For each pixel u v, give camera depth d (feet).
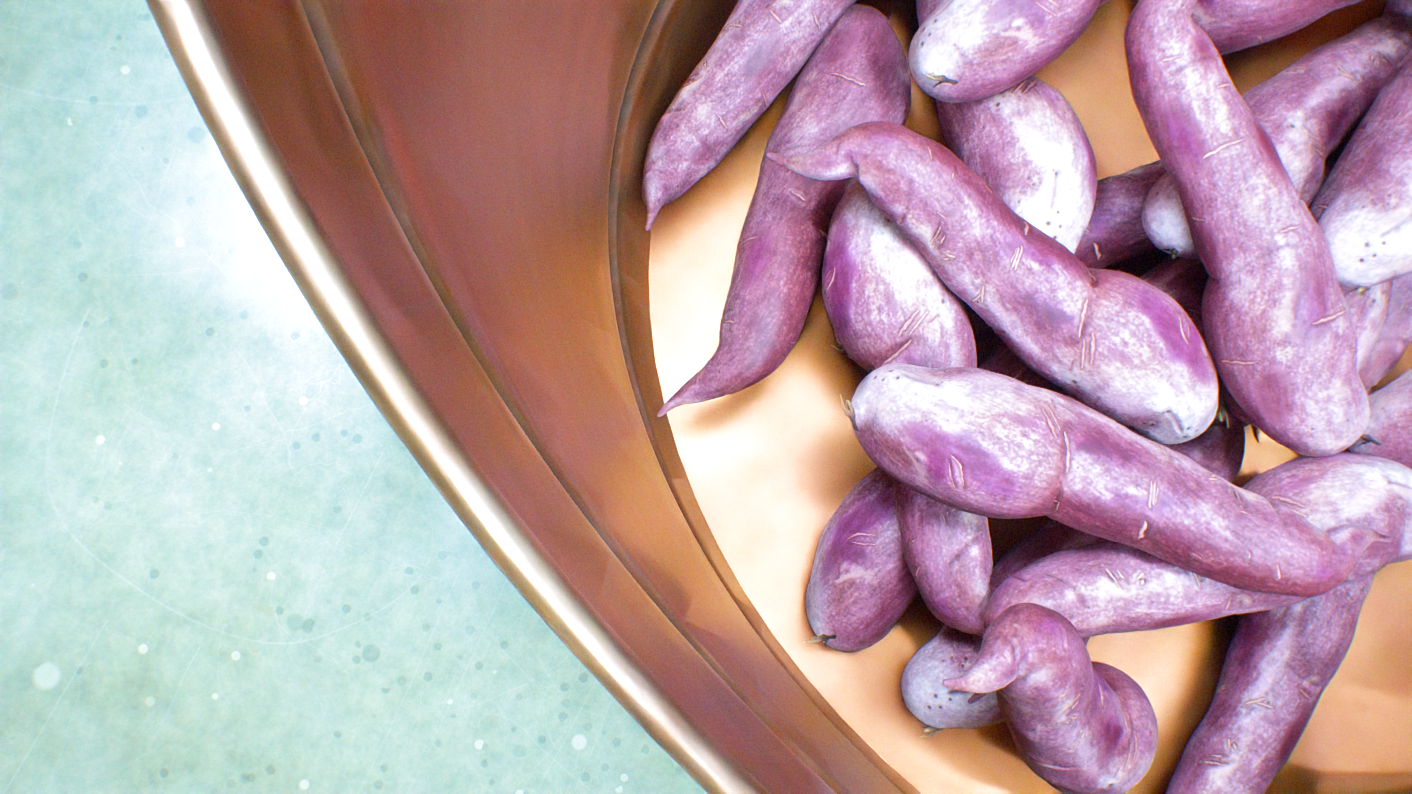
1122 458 1.295
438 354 0.740
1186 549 1.295
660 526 1.184
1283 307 1.341
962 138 1.476
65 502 1.732
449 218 0.905
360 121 0.790
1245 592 1.351
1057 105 1.453
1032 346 1.382
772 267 1.454
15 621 1.717
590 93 1.344
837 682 1.557
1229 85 1.332
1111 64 1.631
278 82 0.669
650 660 0.772
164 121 1.783
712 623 1.089
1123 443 1.304
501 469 0.736
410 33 0.917
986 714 1.467
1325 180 1.544
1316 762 1.546
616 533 0.928
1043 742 1.285
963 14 1.389
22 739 1.702
